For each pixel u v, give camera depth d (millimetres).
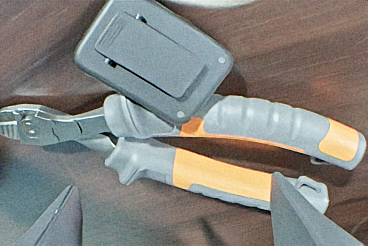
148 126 151
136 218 248
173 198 228
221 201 229
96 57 119
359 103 153
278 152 189
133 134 154
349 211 230
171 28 116
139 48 116
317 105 158
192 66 122
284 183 104
